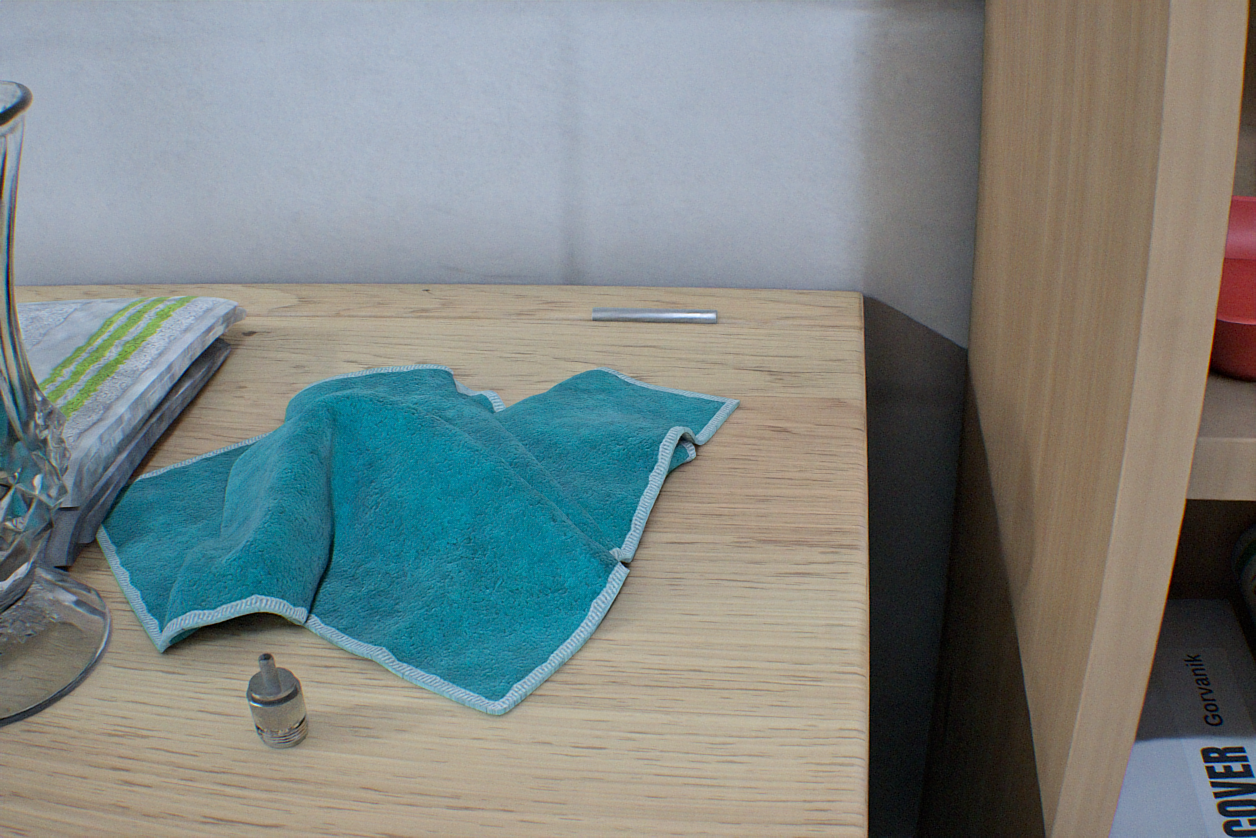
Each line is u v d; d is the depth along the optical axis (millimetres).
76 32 648
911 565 721
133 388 506
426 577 422
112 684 385
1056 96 386
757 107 618
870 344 665
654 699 375
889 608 736
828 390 550
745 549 444
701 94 619
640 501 460
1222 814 519
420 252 679
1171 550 300
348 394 463
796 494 475
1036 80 425
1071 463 357
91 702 377
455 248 675
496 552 425
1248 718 573
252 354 610
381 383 545
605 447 485
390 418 458
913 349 662
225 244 693
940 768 684
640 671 387
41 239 709
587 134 637
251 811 335
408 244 678
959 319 651
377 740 362
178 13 636
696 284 664
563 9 609
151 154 675
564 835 326
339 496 455
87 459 459
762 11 596
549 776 347
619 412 529
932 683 756
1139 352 279
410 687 384
